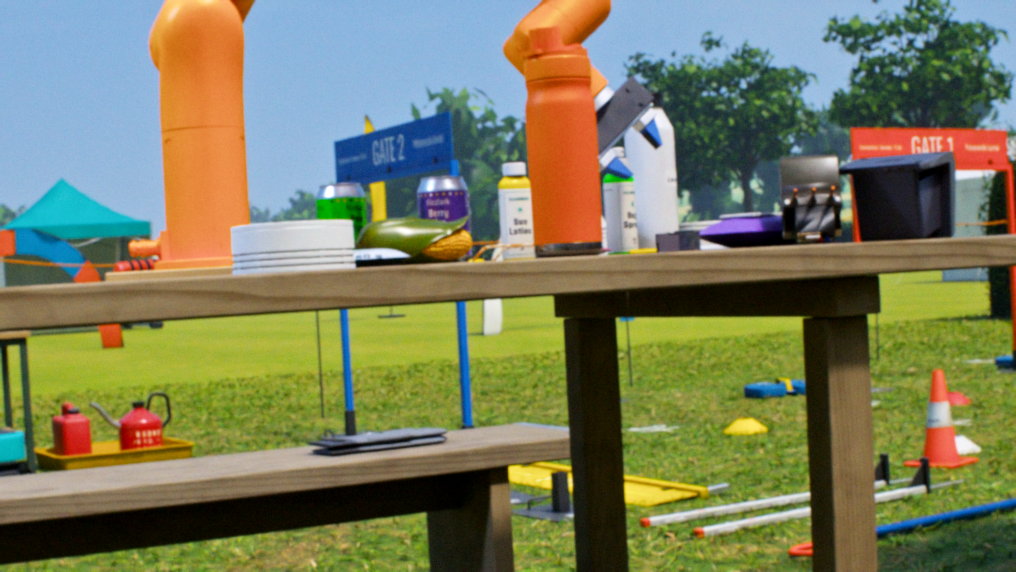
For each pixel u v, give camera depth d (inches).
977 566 135.68
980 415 258.26
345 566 155.76
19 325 50.97
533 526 172.49
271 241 57.18
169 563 159.13
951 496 175.74
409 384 410.83
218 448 277.71
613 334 90.47
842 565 70.82
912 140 325.99
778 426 258.29
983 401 274.45
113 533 91.98
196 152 66.49
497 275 59.76
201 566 159.34
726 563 145.93
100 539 91.58
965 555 139.30
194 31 66.04
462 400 245.20
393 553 161.90
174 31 66.05
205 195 66.57
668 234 71.11
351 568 154.51
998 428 233.00
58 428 255.68
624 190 82.76
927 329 536.48
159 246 67.55
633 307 84.13
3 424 347.25
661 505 184.07
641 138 88.44
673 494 188.51
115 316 52.58
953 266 71.49
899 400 293.99
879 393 306.40
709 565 145.52
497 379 415.81
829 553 70.96
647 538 159.78
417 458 96.47
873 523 71.75
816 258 67.41
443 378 422.59
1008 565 134.93
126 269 74.88
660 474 205.72
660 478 203.04
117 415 359.60
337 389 402.15
